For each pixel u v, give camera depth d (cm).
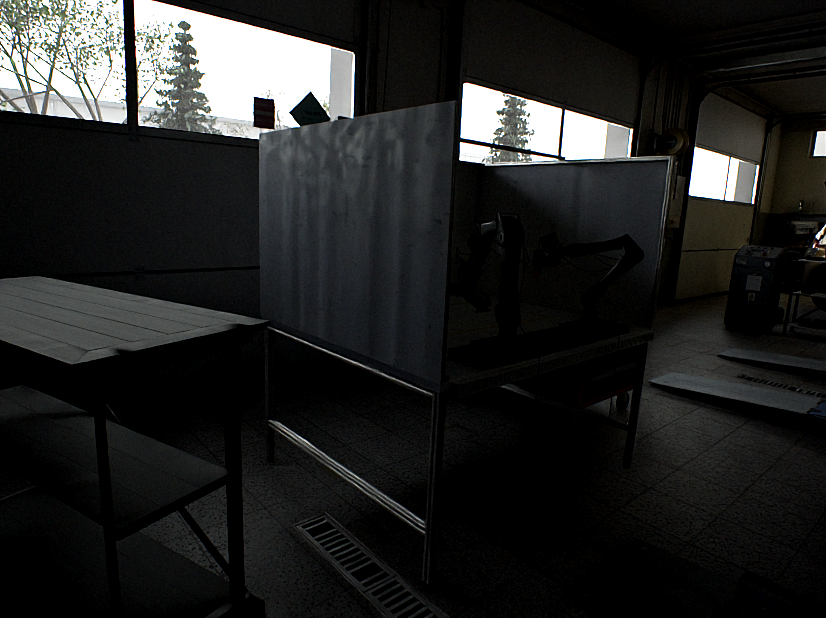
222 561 158.5
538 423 316.4
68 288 179.8
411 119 155.8
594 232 271.7
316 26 348.8
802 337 594.8
